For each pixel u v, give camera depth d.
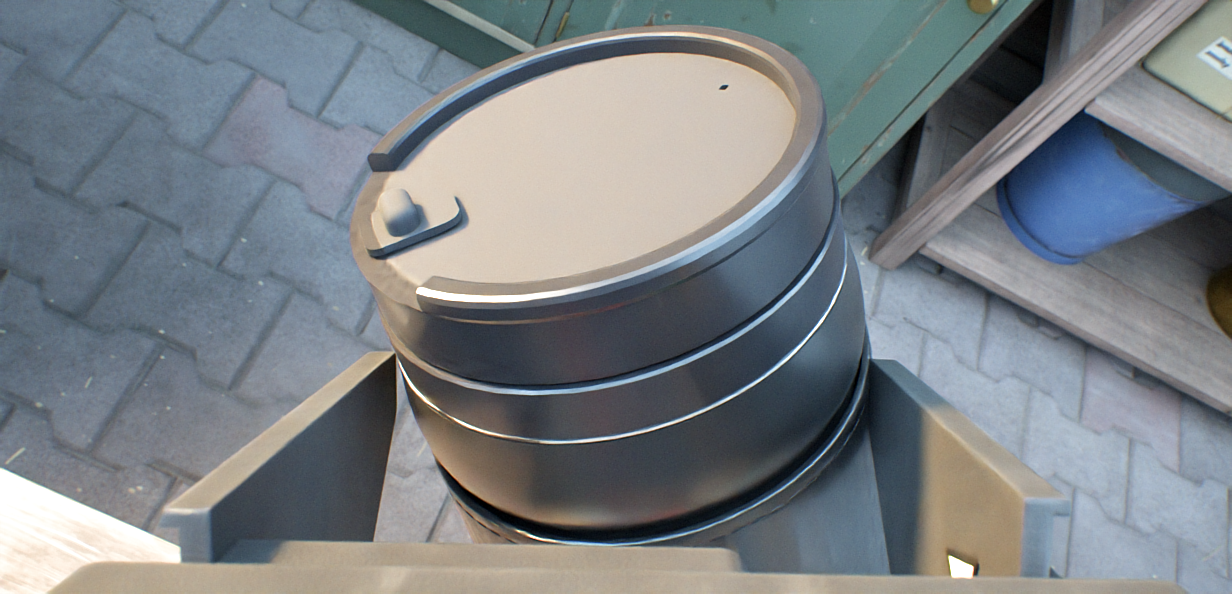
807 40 1.420
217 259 1.398
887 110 1.469
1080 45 1.424
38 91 1.415
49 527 0.353
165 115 1.461
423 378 0.159
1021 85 1.897
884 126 1.493
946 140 1.823
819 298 0.157
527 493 0.159
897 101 1.451
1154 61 1.426
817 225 0.154
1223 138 1.439
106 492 1.223
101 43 1.477
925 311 1.769
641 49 0.190
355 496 0.156
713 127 0.165
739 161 0.156
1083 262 1.807
